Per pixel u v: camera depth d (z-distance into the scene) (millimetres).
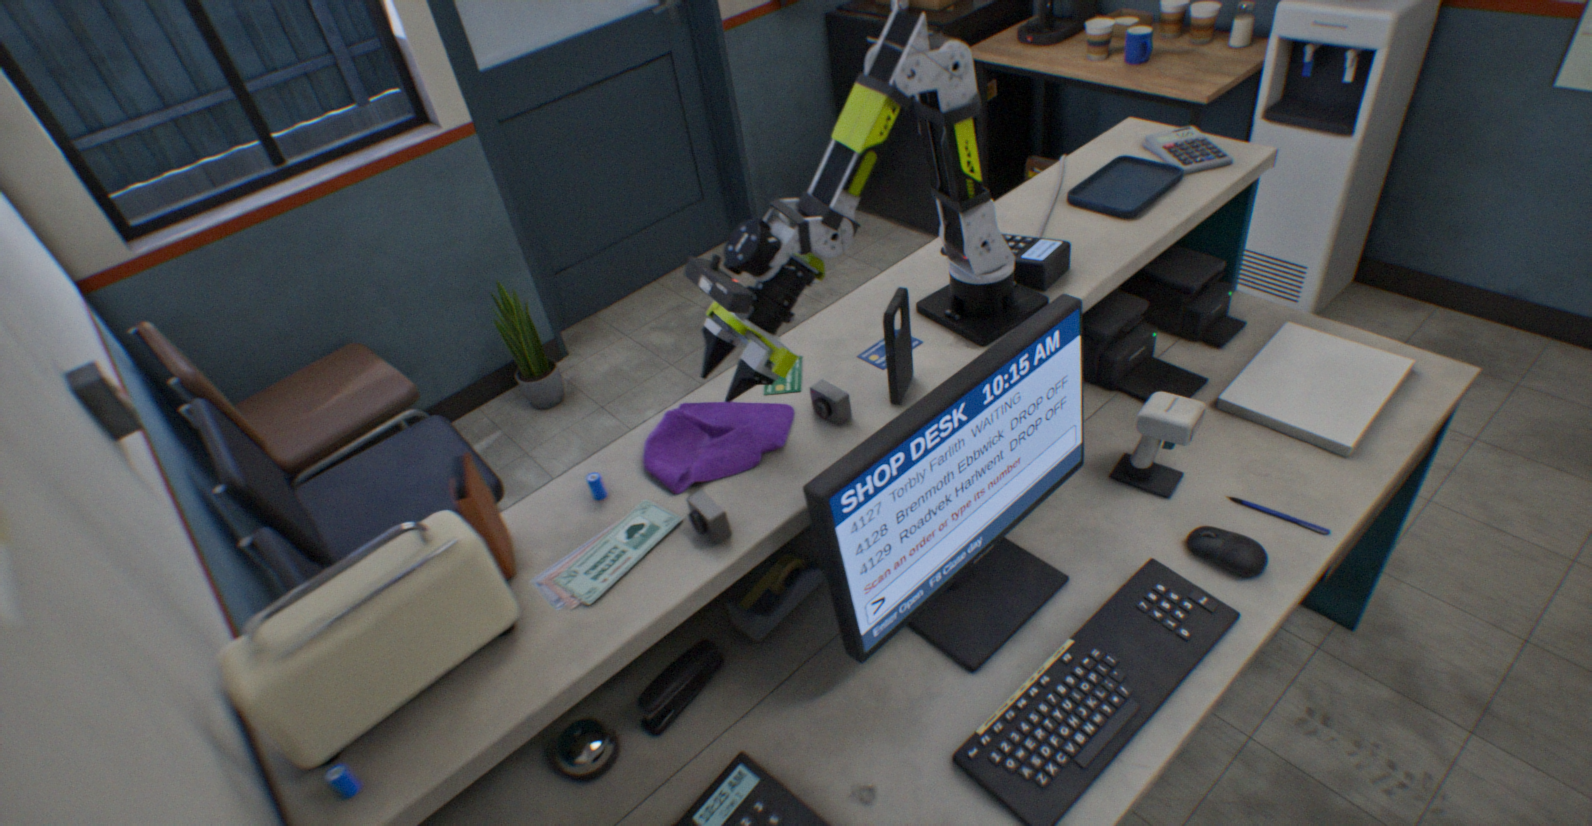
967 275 1265
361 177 2590
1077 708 1136
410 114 2731
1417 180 2700
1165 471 1439
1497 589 2036
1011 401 1152
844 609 1082
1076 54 2918
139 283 2330
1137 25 2942
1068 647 1202
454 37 2751
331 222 2586
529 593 1033
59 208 2156
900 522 1082
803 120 3634
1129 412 1570
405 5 2477
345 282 2685
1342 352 1573
